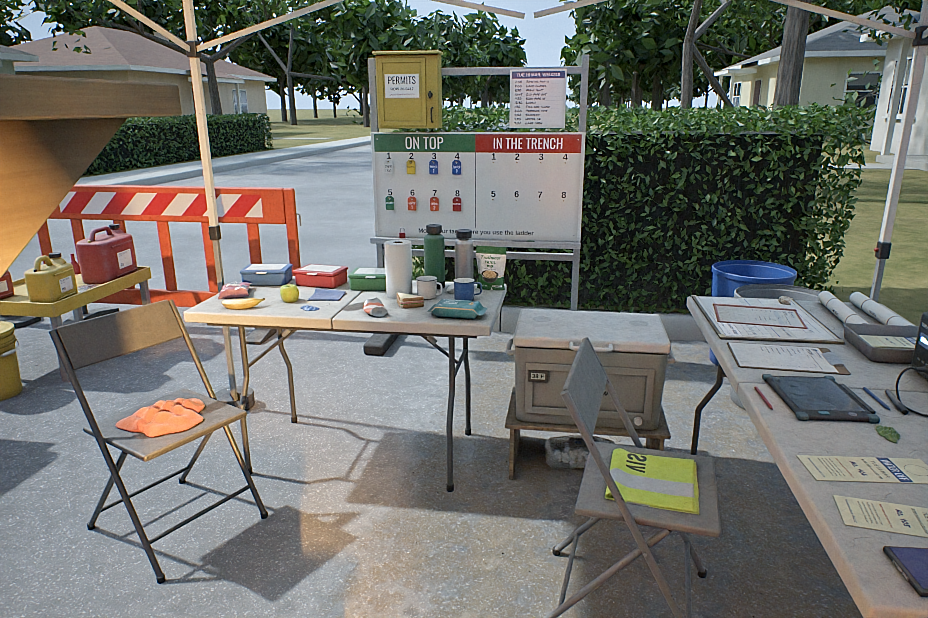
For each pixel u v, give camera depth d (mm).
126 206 4534
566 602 1911
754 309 2548
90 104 312
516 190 3957
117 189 4508
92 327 2281
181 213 4486
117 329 2342
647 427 2648
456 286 2699
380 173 4054
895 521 1266
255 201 4379
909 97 2573
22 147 300
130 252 4315
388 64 3758
